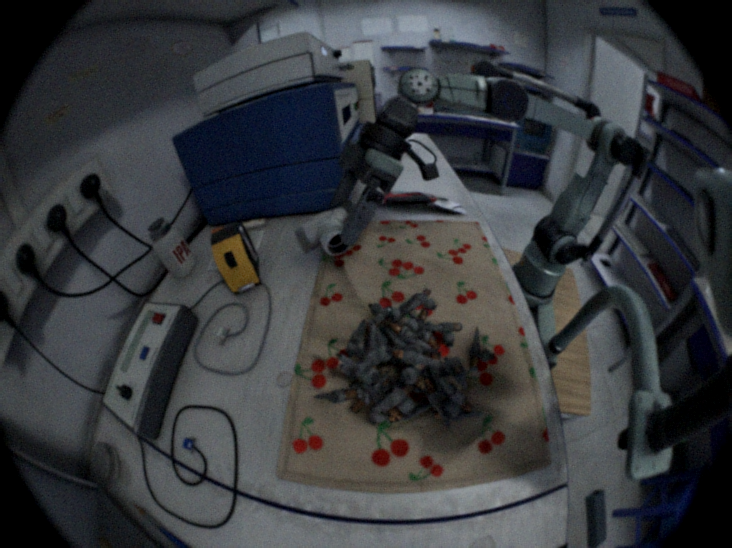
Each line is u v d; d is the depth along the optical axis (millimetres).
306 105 267
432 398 172
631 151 125
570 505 380
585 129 169
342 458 159
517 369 193
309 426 179
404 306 226
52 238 94
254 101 255
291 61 230
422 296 249
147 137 260
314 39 228
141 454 133
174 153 349
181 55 241
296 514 122
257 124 284
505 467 132
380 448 163
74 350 139
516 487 117
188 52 255
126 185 243
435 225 362
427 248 325
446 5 1010
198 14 187
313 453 162
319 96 257
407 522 117
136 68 148
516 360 199
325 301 276
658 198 560
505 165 1941
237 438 169
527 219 1718
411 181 486
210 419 180
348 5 1113
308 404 194
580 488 416
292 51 217
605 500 290
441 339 228
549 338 310
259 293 296
